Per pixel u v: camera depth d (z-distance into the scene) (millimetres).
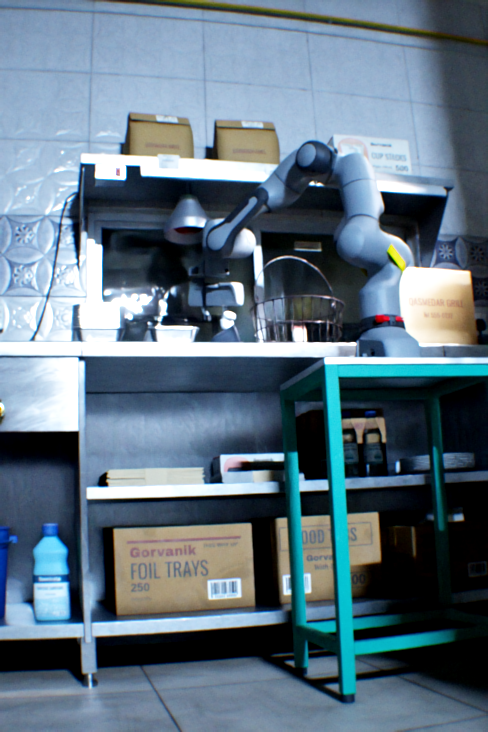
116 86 2879
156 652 2409
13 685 1911
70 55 2859
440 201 2880
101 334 2097
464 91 3288
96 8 2929
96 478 2553
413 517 2529
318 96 3090
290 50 3105
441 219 2875
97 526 2522
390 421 2856
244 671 2057
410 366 1834
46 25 2861
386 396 2183
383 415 2580
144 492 2030
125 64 2908
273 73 3061
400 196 2866
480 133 3260
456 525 2355
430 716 1469
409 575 2305
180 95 2937
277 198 2299
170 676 2023
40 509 2487
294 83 3075
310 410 2530
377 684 1798
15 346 1979
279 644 2473
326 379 1775
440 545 2130
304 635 1918
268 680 1925
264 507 2674
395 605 2124
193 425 2671
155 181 2640
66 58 2852
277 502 2689
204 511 2620
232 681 1933
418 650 2196
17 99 2770
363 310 2029
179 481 2127
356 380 2029
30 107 2776
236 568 2177
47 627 1887
